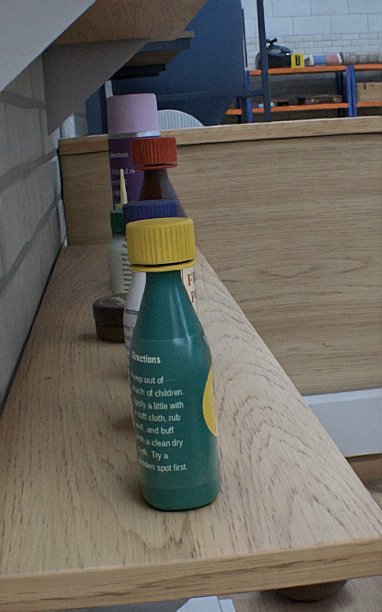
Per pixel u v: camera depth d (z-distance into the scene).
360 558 0.409
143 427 0.447
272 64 10.440
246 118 5.186
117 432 0.576
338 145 1.501
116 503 0.467
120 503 0.467
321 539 0.410
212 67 4.464
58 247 1.450
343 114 11.069
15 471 0.520
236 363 0.715
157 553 0.409
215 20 4.438
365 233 1.532
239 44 4.601
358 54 10.593
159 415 0.440
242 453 0.525
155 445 0.444
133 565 0.400
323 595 1.203
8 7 0.427
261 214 1.511
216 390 0.649
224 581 0.405
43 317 0.938
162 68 3.746
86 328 0.874
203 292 1.008
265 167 1.497
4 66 0.432
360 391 1.572
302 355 1.560
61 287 1.103
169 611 0.490
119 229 0.941
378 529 0.415
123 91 4.579
